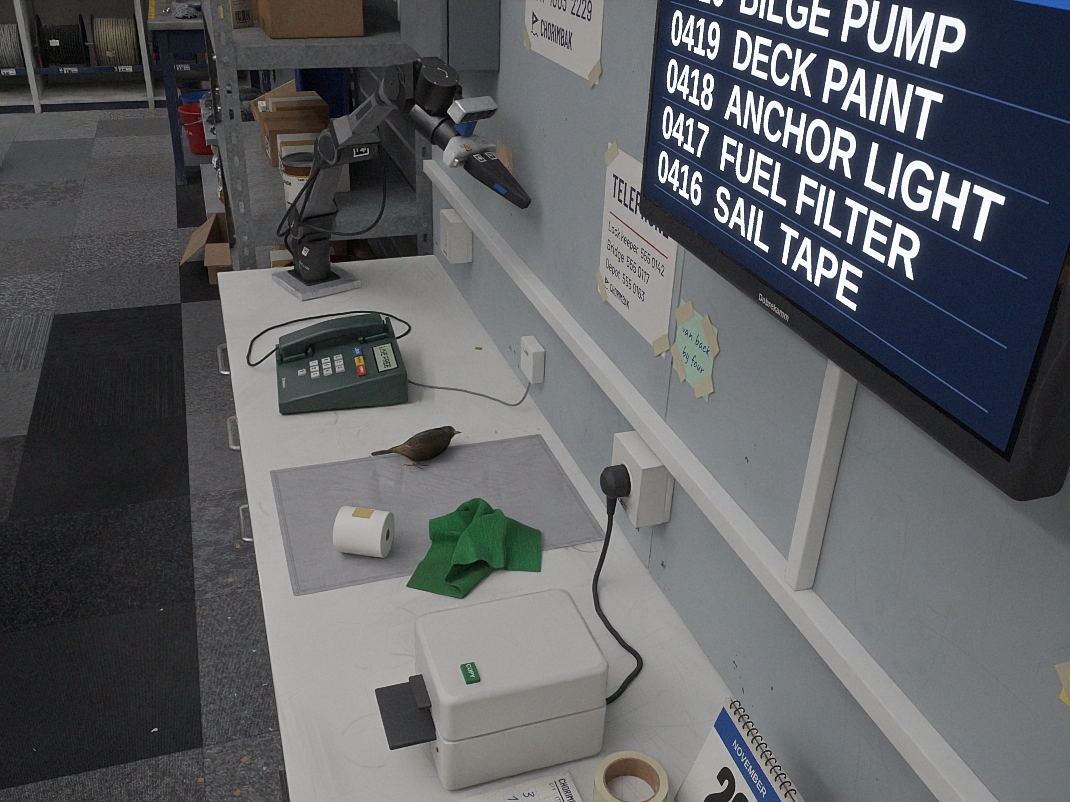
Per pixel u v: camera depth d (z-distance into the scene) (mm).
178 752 2095
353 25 2100
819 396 852
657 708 1065
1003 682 680
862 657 822
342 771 976
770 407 932
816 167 669
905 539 764
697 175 832
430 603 1202
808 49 661
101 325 3952
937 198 562
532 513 1375
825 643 845
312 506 1370
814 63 657
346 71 3015
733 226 786
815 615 867
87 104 7154
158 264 4554
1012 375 525
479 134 1771
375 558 1273
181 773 2048
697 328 1052
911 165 579
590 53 1236
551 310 1437
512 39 1527
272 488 1406
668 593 1216
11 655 2326
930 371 586
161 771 2050
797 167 691
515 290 1678
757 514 981
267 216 2212
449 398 1661
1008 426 532
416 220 2266
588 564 1281
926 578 745
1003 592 670
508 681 922
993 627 683
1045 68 479
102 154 6154
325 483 1421
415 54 2088
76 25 7159
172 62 6383
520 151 1558
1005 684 678
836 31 630
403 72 1511
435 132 1490
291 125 2552
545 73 1405
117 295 4222
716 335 1013
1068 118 470
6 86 7412
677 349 1103
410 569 1257
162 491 2947
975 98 525
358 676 1090
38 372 3581
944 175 554
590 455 1424
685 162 850
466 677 919
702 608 1129
